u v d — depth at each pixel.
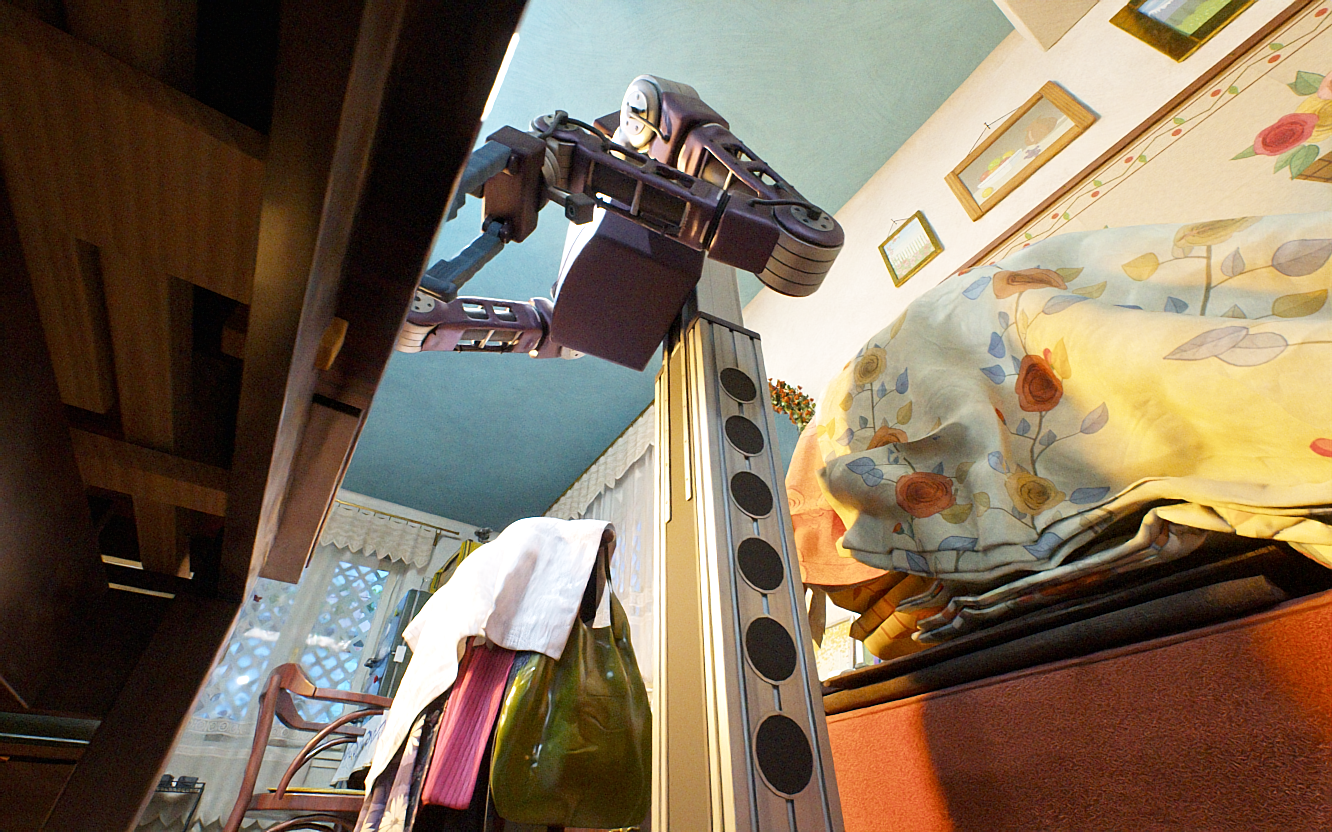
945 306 0.780
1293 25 1.144
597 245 0.775
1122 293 0.612
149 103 0.191
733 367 0.774
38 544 0.336
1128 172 1.329
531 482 3.804
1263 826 0.386
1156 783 0.438
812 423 1.025
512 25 0.236
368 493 3.899
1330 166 1.010
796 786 0.463
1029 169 1.565
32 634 0.378
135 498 0.421
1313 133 1.050
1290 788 0.382
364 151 0.244
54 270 0.264
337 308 0.350
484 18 0.234
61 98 0.188
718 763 0.470
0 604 0.322
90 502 0.513
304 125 0.195
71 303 0.279
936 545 0.630
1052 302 0.601
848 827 0.634
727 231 0.616
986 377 0.685
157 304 0.280
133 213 0.220
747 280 2.527
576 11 1.739
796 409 2.092
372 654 3.594
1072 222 1.406
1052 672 0.527
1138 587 0.491
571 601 1.045
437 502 3.998
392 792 0.893
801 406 1.985
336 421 0.442
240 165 0.206
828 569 0.819
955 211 1.769
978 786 0.539
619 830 1.413
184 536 0.499
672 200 0.626
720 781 0.462
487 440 3.437
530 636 0.992
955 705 0.584
